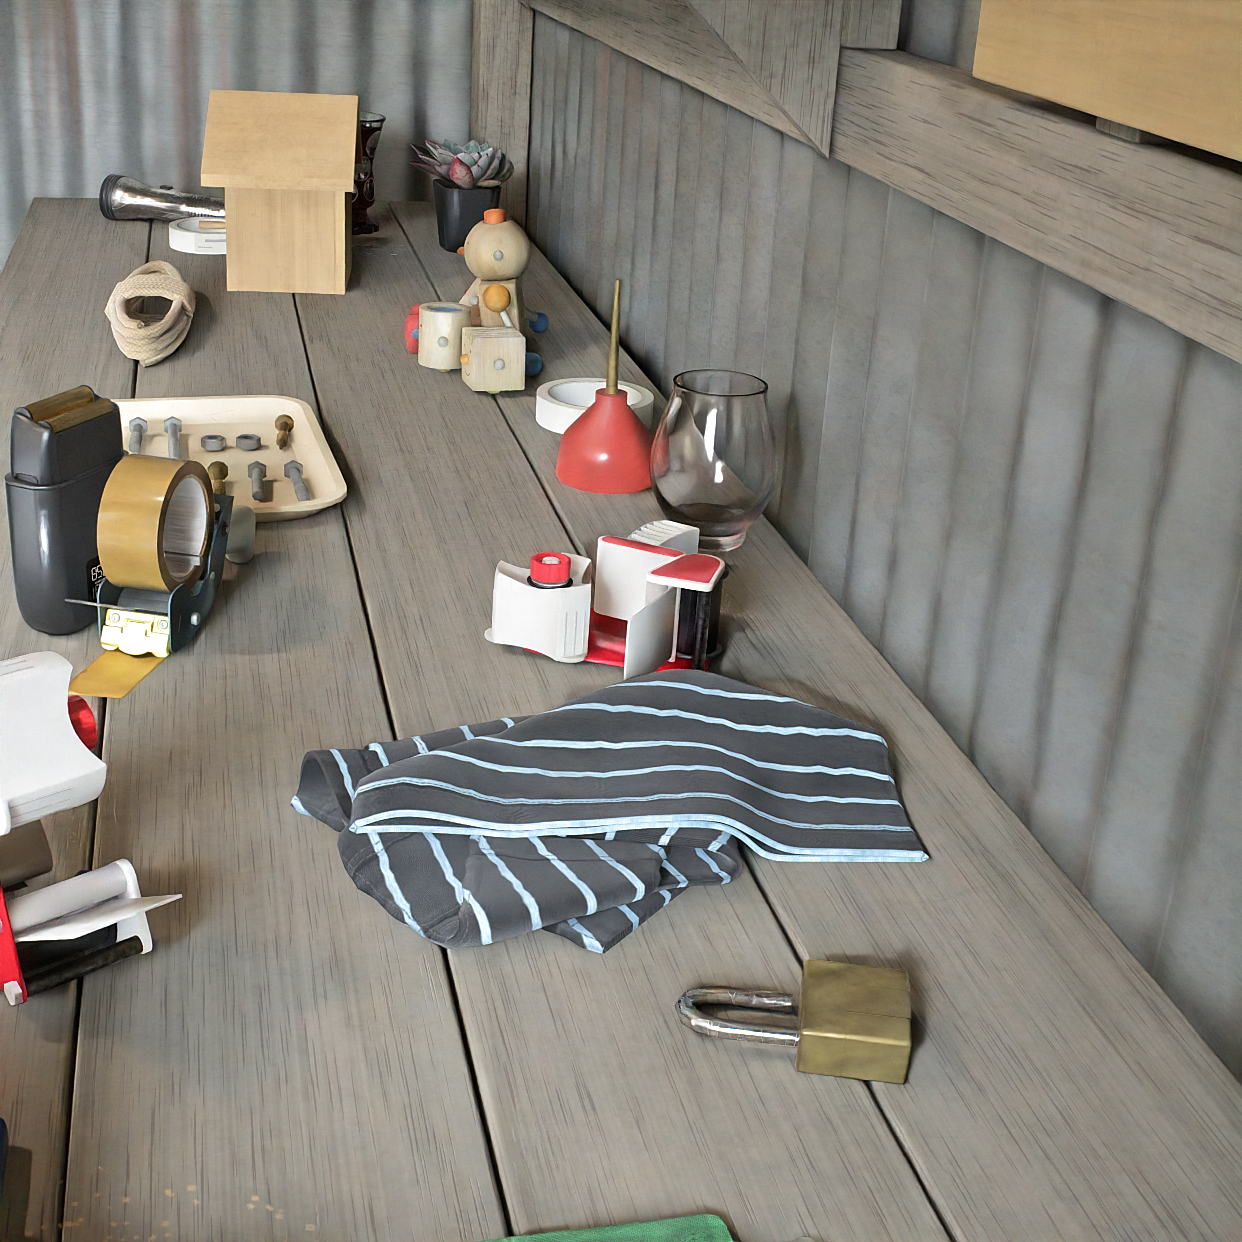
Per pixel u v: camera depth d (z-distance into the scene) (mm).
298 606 1058
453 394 1488
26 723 654
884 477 1174
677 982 726
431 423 1410
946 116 943
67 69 2233
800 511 1342
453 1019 694
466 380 1488
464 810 800
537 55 2276
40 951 688
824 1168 626
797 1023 705
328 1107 640
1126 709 854
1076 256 808
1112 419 861
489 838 793
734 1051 686
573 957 738
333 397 1460
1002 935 772
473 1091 655
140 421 1322
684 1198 608
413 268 1925
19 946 681
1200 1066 693
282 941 736
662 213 1696
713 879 782
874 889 801
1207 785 785
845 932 767
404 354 1597
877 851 823
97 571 1002
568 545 1178
